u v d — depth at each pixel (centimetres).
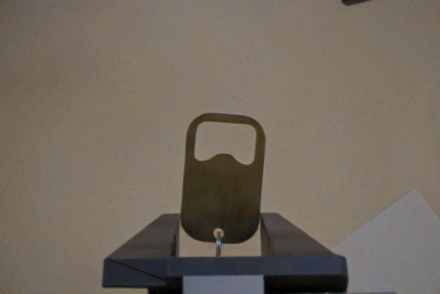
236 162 38.8
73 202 57.8
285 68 61.9
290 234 33.5
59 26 60.5
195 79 60.9
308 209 59.7
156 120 59.8
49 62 59.8
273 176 60.0
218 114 38.7
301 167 60.4
